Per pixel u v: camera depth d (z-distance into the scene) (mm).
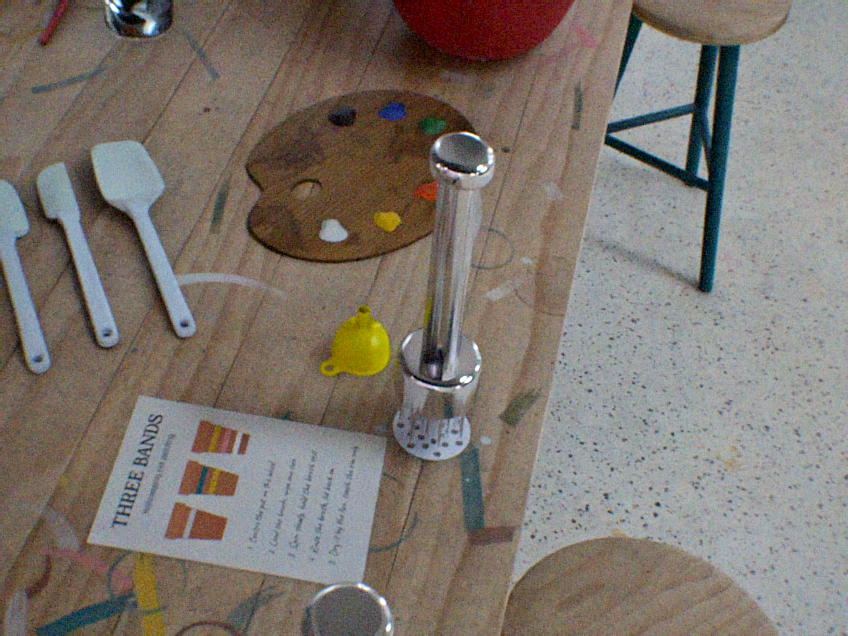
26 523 1107
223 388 1231
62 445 1167
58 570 1079
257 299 1316
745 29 2395
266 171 1448
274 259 1359
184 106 1521
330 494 1156
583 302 2609
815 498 2320
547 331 1324
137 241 1358
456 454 1200
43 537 1099
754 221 2835
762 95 3168
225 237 1375
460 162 1053
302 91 1563
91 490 1137
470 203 1076
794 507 2301
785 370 2532
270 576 1094
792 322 2627
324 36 1647
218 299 1311
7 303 1280
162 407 1206
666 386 2473
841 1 3508
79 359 1239
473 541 1138
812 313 2651
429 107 1558
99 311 1273
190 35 1621
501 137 1538
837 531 2274
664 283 2671
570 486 2286
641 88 3140
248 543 1113
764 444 2396
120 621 1052
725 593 1536
